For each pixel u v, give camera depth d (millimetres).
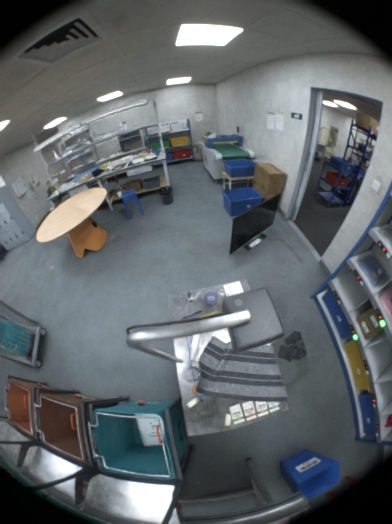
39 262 2492
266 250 2044
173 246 2279
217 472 542
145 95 3070
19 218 2787
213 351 721
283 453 554
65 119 2739
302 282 1662
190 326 228
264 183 2260
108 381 1192
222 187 3287
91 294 1891
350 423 477
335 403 720
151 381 1203
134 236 2534
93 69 836
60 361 1289
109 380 1199
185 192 3290
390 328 484
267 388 556
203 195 3124
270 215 2061
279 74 1101
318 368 1025
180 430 776
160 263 2105
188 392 602
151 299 1778
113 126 3585
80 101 1875
